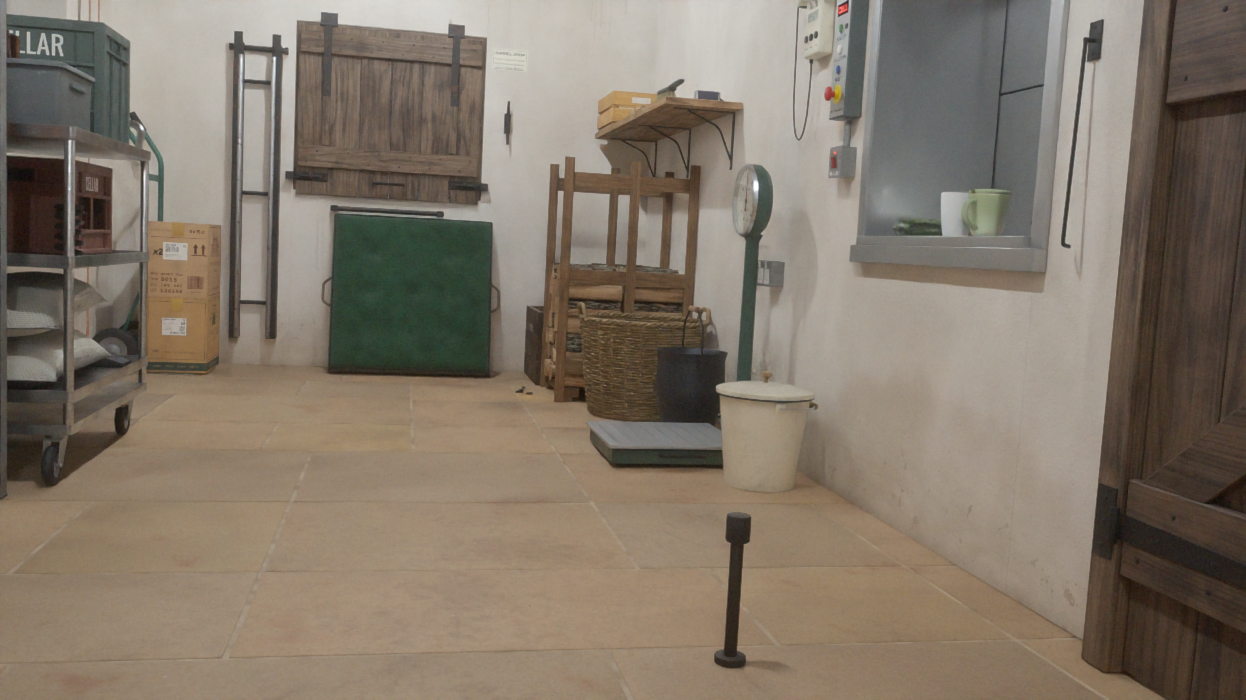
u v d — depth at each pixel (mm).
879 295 2828
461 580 2111
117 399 3090
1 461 2522
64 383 2652
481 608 1957
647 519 2662
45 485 2683
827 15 3174
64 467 2888
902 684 1709
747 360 3489
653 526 2598
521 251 5460
